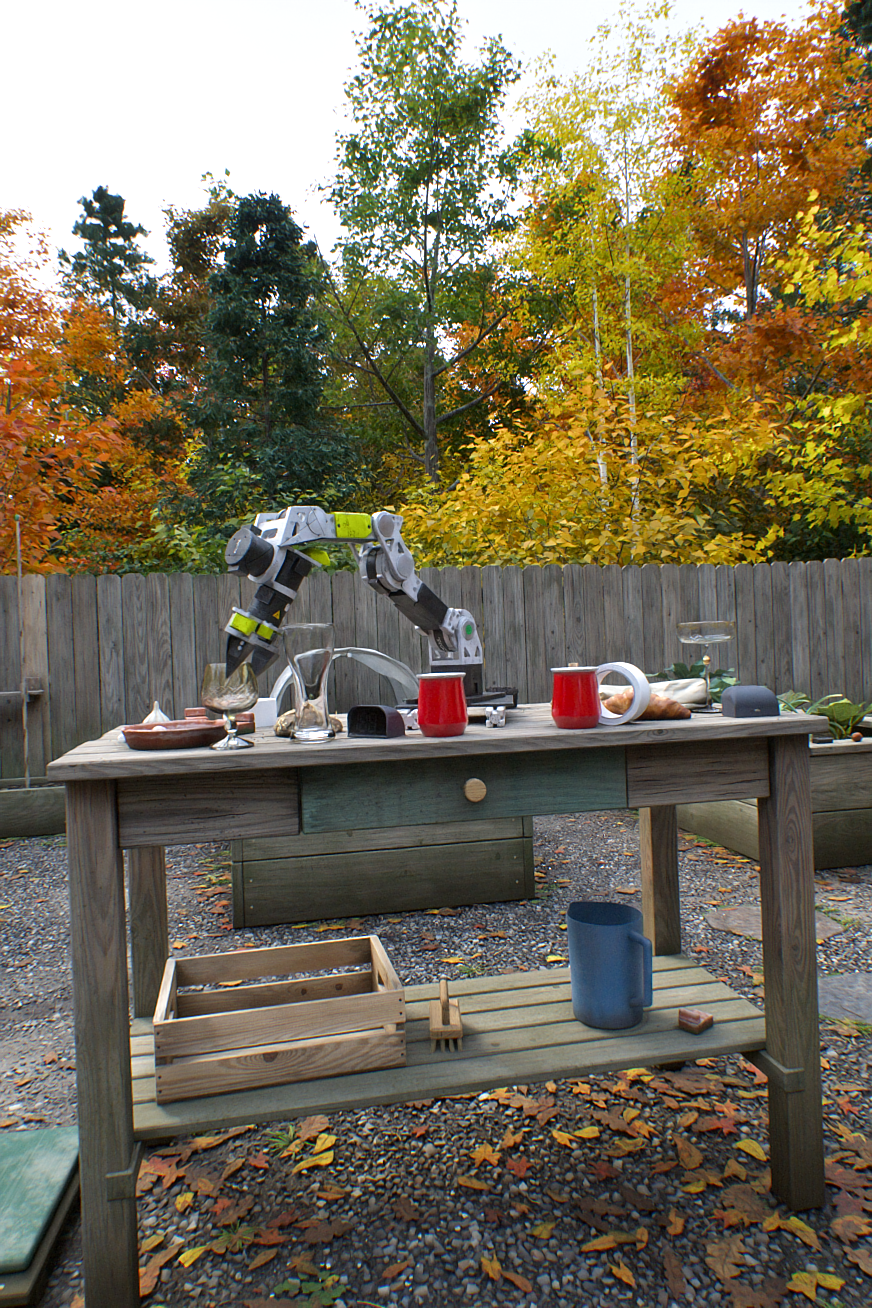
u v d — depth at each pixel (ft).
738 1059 6.152
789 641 19.852
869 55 87.765
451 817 4.144
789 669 19.849
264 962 5.205
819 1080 4.507
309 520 3.999
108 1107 3.791
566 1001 5.295
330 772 4.027
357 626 17.821
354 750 3.909
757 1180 4.727
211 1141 5.306
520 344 114.352
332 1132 5.404
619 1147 5.091
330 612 17.711
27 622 16.526
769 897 4.576
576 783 4.275
